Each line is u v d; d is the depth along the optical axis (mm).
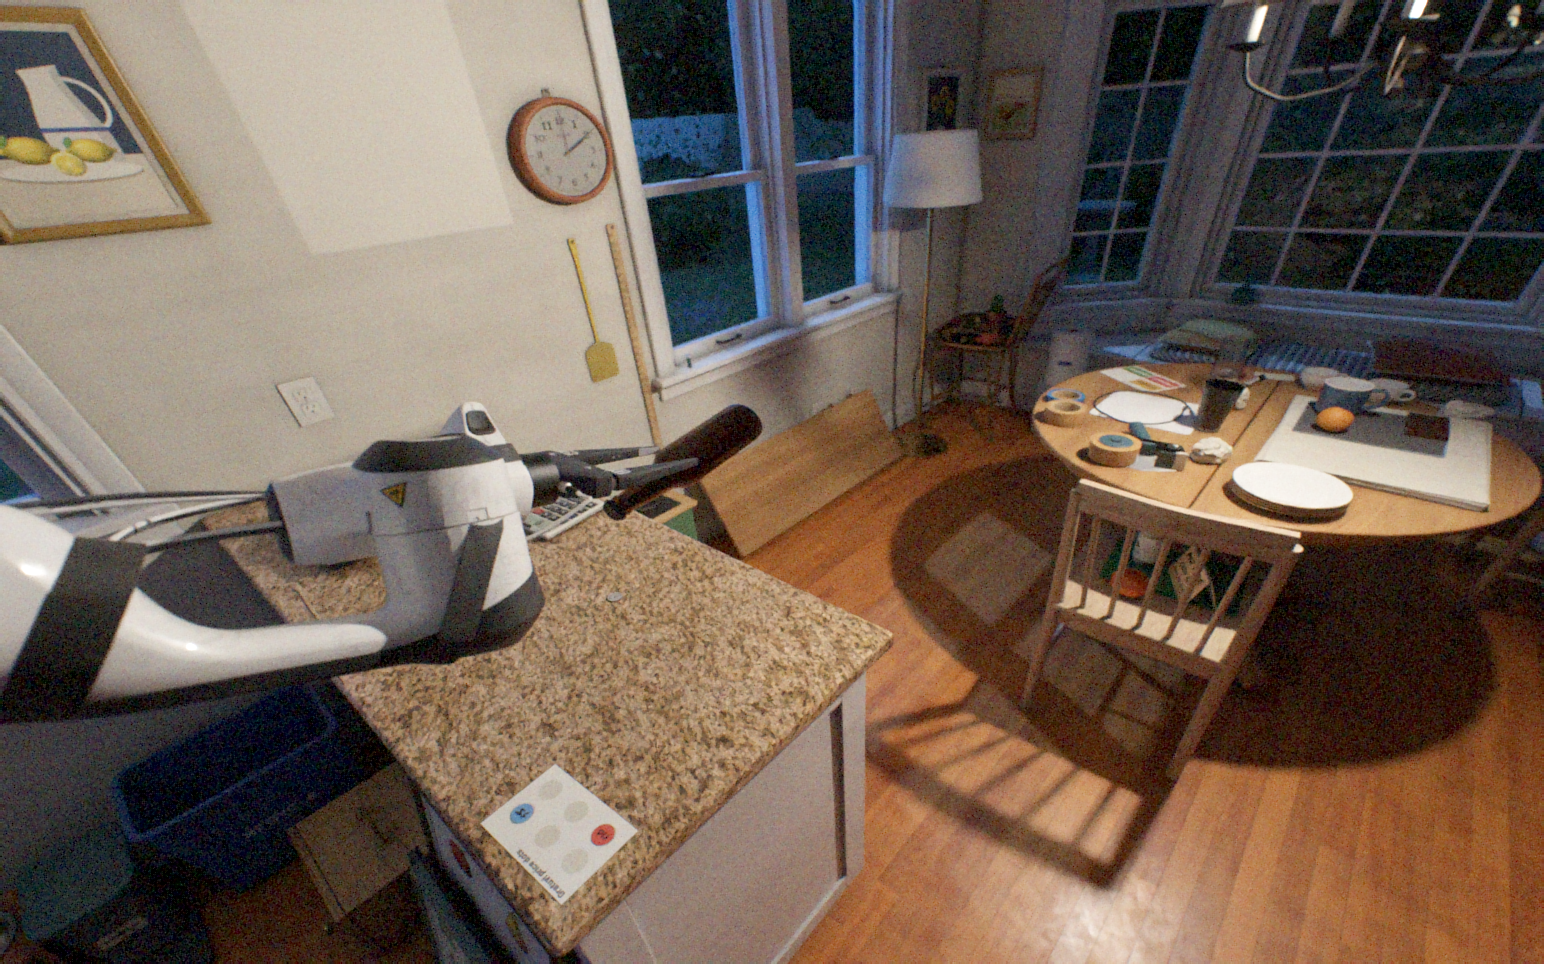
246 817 1444
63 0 1048
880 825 1566
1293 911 1360
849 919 1389
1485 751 1652
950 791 1632
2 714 311
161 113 1162
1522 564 2252
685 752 809
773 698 876
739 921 1015
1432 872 1414
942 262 3267
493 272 1672
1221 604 1323
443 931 1224
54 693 317
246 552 1273
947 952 1325
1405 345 2588
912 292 3164
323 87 1303
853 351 2981
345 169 1373
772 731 829
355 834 1423
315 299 1416
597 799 759
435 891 1174
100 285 1182
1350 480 1474
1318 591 2187
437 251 1558
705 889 886
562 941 633
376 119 1381
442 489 429
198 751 1532
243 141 1248
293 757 1451
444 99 1457
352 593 1136
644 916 789
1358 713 1764
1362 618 2069
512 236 1674
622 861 694
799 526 2721
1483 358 2453
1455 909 1353
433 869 1265
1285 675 1888
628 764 799
